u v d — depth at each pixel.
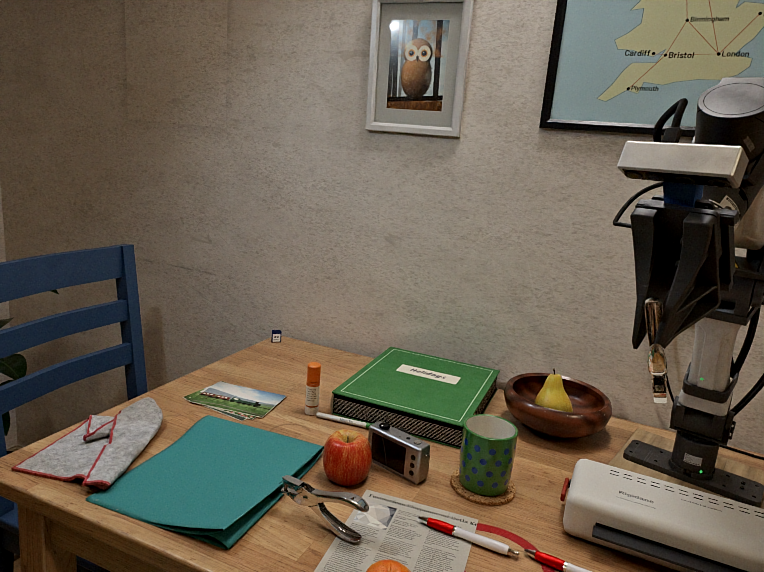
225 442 0.948
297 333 1.516
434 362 1.287
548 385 1.072
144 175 1.634
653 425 1.192
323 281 1.455
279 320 1.532
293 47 1.375
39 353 1.961
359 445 0.868
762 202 0.701
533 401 1.177
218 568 0.693
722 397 0.861
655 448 1.030
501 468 0.859
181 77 1.523
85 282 1.349
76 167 1.737
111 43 1.598
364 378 1.166
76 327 1.333
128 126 1.626
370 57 1.279
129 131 1.628
